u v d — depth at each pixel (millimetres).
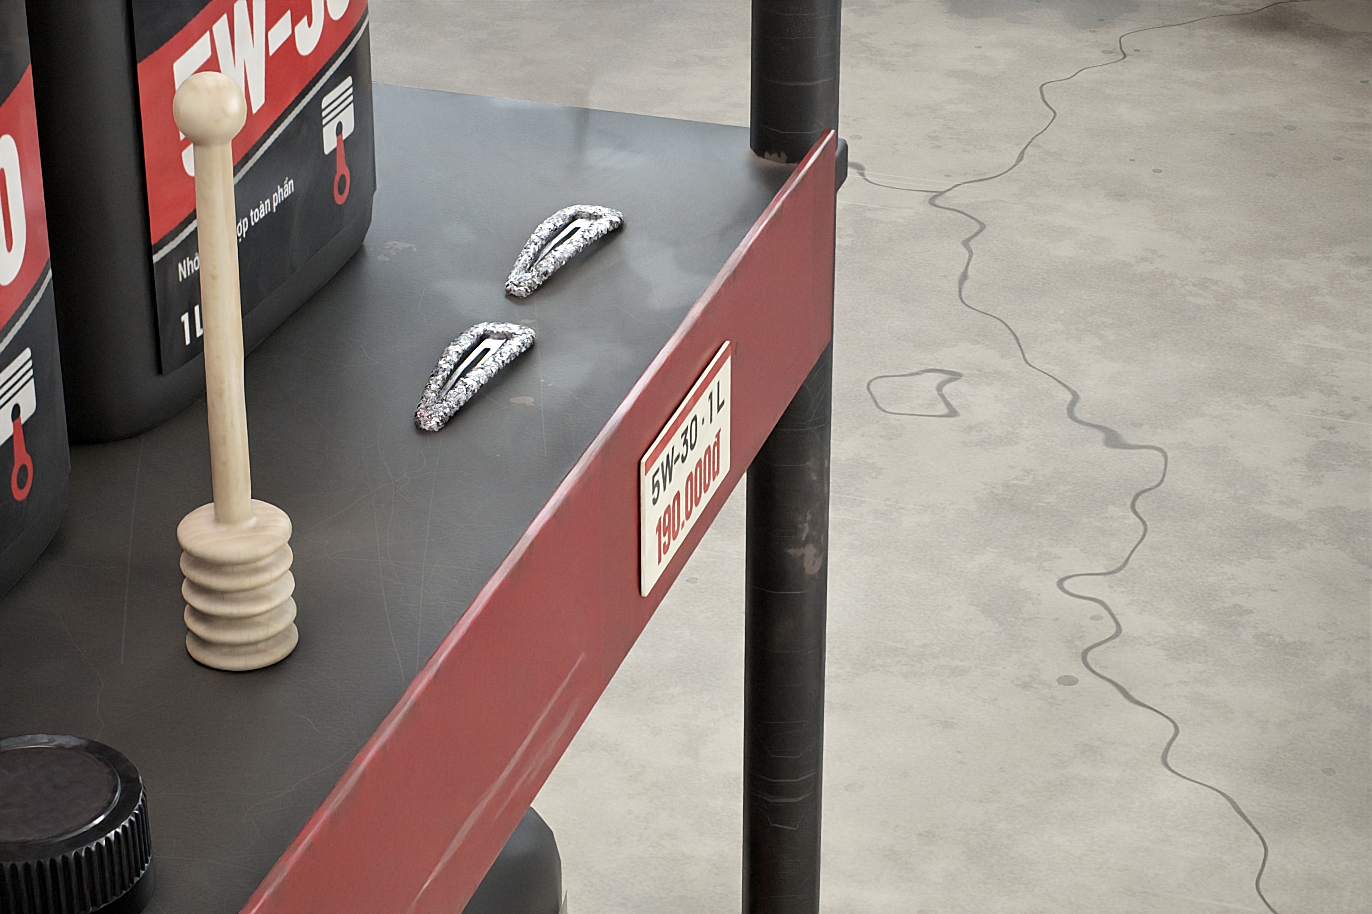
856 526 2410
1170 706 2186
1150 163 3043
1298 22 3388
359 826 532
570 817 2066
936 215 2932
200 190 544
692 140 806
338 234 723
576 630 634
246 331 685
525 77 3242
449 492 641
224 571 571
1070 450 2520
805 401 823
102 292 639
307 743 559
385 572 612
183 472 648
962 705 2187
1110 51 3310
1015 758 2128
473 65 3272
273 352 697
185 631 592
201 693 573
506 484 644
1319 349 2683
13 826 503
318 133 701
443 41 3333
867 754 2132
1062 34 3355
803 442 828
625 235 754
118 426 654
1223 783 2102
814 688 866
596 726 2162
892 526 2410
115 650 586
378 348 699
